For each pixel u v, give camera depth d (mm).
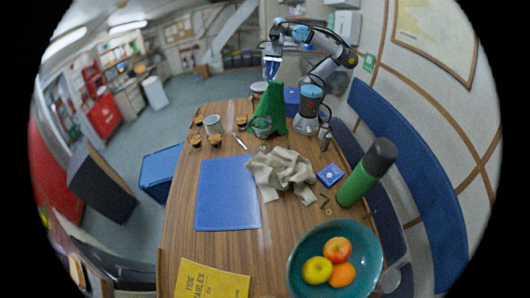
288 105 708
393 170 695
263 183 454
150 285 225
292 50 1329
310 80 611
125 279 146
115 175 1019
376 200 642
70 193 541
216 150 611
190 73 4003
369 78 826
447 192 242
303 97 560
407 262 318
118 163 1463
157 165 1070
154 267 550
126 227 859
